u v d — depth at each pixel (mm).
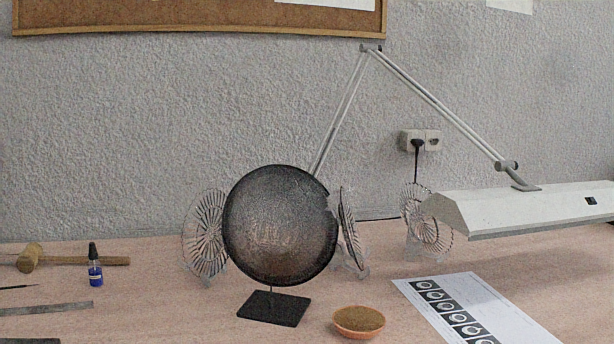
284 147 1414
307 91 1392
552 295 1009
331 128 1442
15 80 1147
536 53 1600
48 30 1127
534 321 901
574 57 1659
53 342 744
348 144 1471
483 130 1607
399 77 1197
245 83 1335
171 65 1264
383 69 1444
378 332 844
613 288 1027
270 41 1325
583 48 1664
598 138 1797
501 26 1530
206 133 1338
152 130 1292
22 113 1174
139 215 1338
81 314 882
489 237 886
